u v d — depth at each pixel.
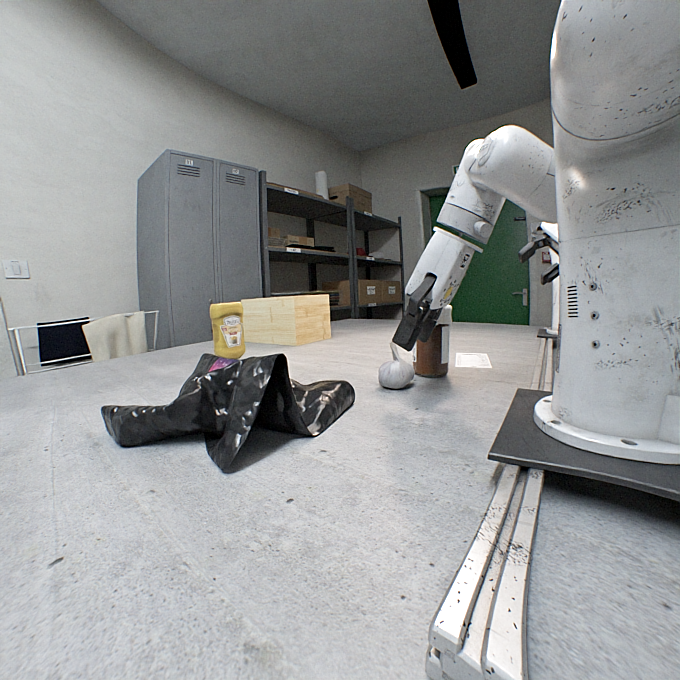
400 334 0.436
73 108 1.245
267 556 0.166
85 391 0.526
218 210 1.522
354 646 0.107
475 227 0.355
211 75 1.719
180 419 0.306
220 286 1.593
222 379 0.342
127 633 0.113
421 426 0.348
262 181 1.722
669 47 0.112
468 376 0.537
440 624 0.090
